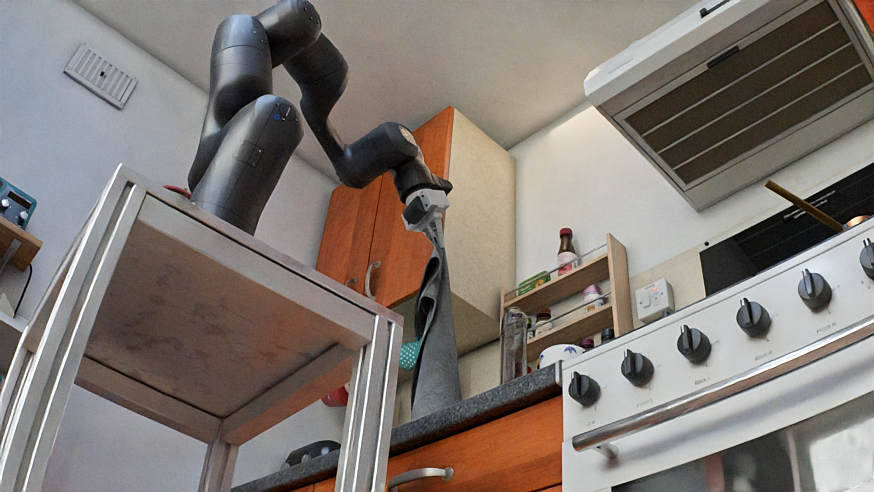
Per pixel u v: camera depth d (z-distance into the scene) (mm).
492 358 2126
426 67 2387
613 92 1575
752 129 1610
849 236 805
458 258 2077
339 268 2392
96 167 2071
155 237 772
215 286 897
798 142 1617
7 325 1418
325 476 1387
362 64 2396
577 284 1981
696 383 878
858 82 1462
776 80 1496
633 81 1546
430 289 1534
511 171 2509
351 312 889
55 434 586
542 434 1057
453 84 2432
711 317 911
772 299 853
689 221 1840
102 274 692
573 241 2137
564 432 997
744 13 1379
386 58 2371
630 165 2116
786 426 748
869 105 1501
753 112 1572
